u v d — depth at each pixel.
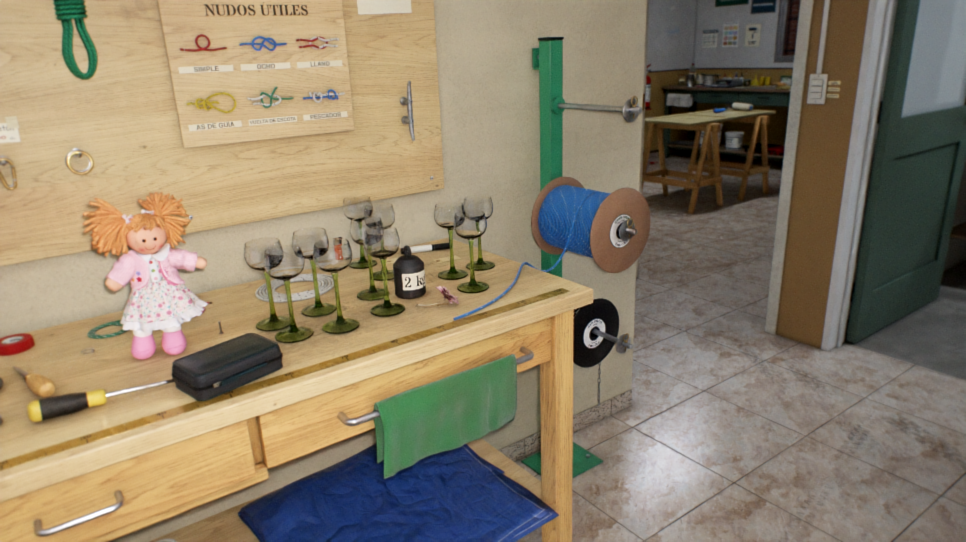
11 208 1.271
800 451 2.292
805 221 2.960
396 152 1.728
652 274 4.108
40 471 0.879
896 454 2.254
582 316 1.957
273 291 1.487
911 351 2.977
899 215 3.043
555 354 1.462
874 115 2.715
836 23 2.673
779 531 1.925
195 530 1.582
